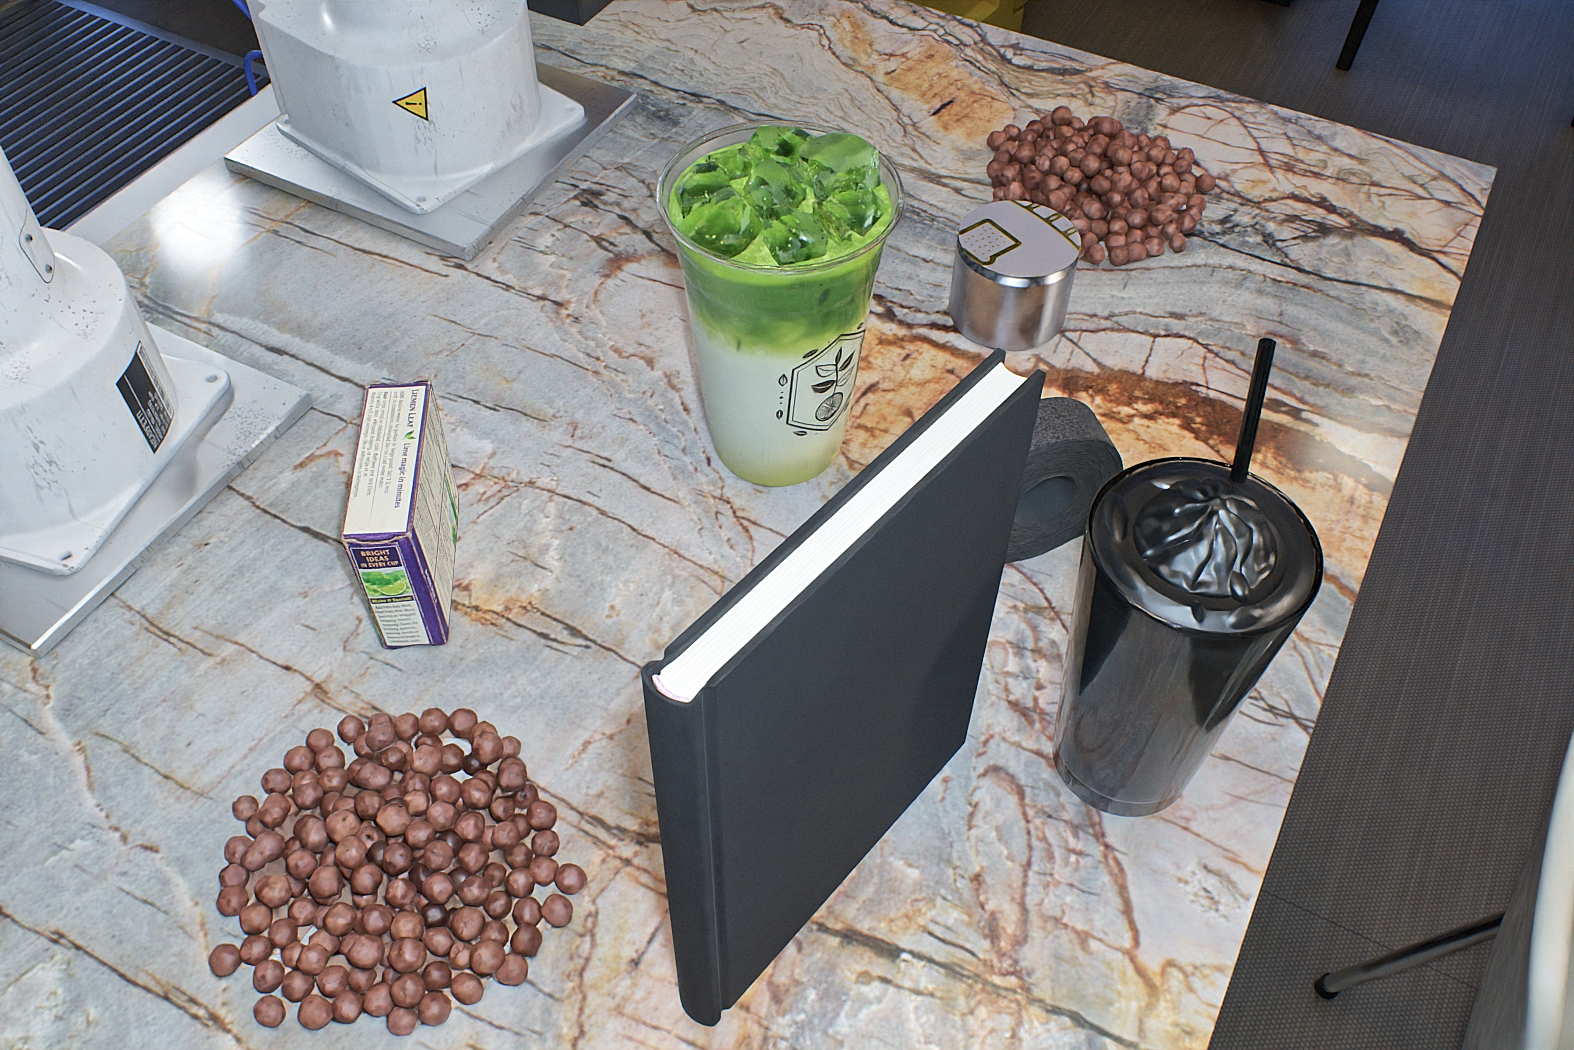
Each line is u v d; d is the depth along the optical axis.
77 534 0.588
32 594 0.573
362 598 0.586
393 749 0.521
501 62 0.729
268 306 0.706
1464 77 2.430
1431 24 2.545
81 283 0.585
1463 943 1.152
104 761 0.533
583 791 0.528
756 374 0.563
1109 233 0.743
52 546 0.583
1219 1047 1.319
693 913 0.400
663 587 0.592
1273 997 1.352
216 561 0.598
